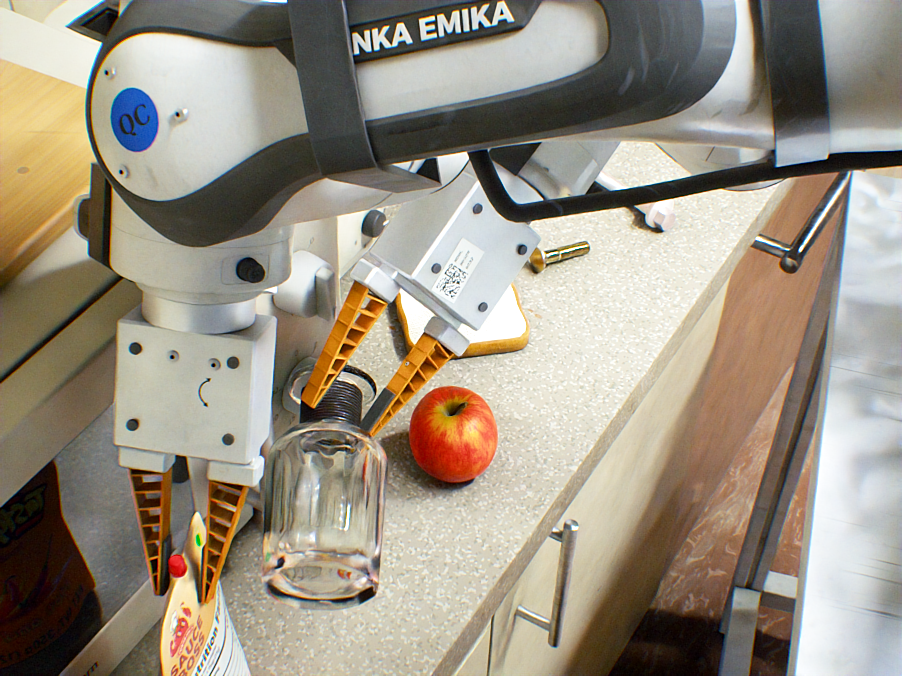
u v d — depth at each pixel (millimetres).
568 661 1506
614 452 1302
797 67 432
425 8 457
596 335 1131
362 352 1109
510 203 520
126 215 646
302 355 940
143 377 684
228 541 723
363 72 471
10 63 882
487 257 790
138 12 513
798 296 2010
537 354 1113
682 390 1469
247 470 706
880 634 1034
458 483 1017
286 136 490
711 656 1972
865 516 1112
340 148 476
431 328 816
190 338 675
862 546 1091
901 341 1255
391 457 1033
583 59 439
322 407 775
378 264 1184
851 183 1415
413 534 984
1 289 759
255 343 673
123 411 691
